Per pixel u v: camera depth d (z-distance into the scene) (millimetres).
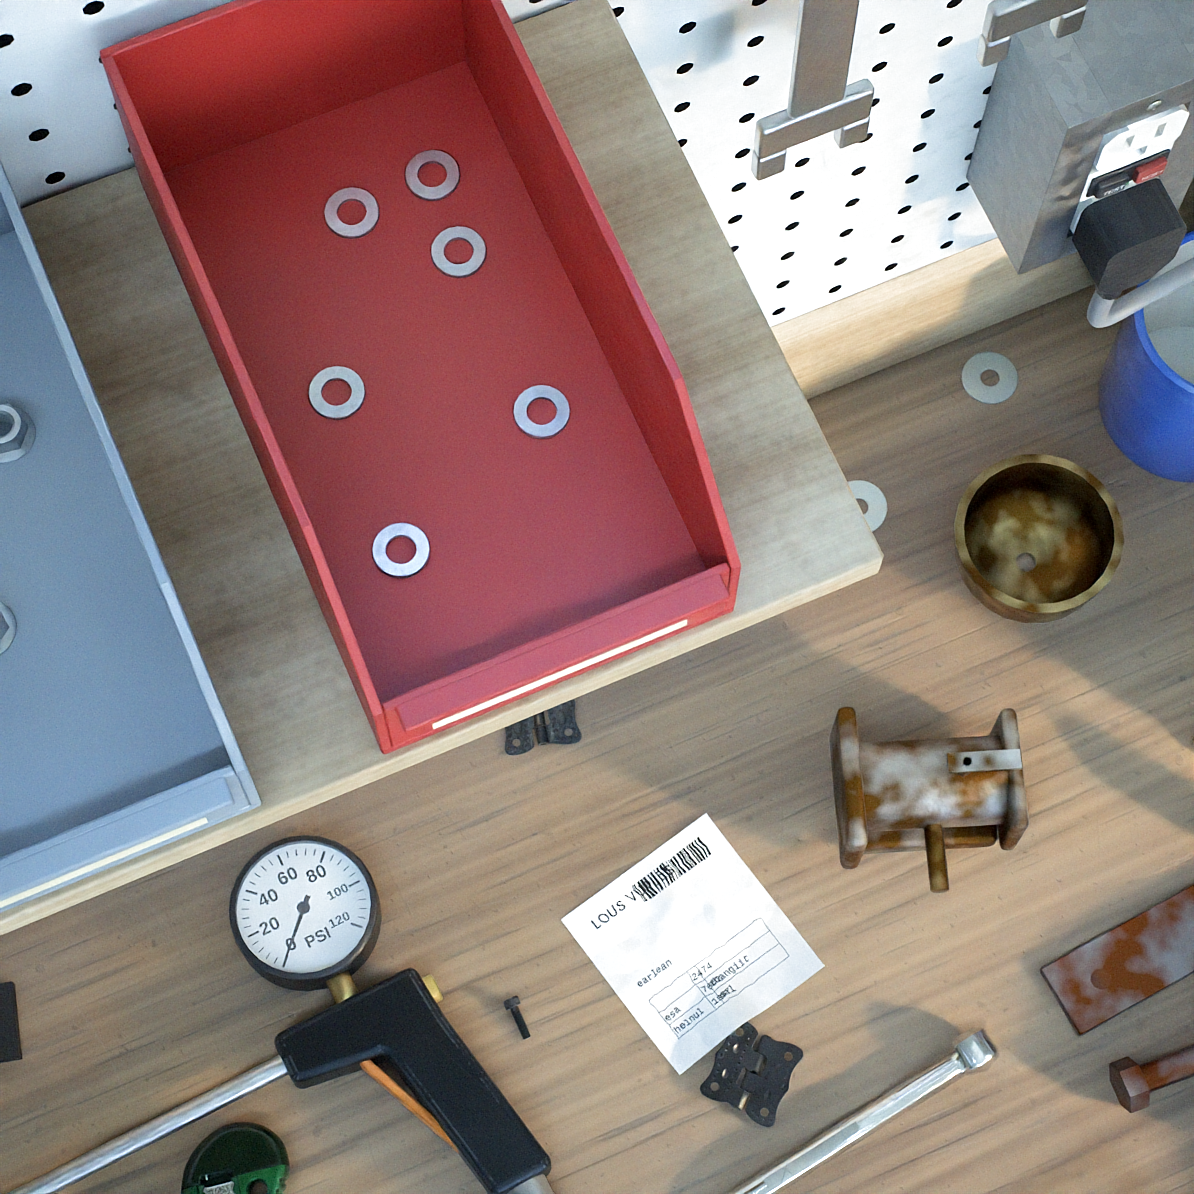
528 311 784
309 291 786
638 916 1158
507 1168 1099
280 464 691
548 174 753
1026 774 1180
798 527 767
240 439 775
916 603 1205
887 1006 1146
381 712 709
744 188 996
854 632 1201
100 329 786
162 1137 1114
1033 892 1163
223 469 772
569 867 1165
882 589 1207
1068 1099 1134
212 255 789
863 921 1158
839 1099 1133
